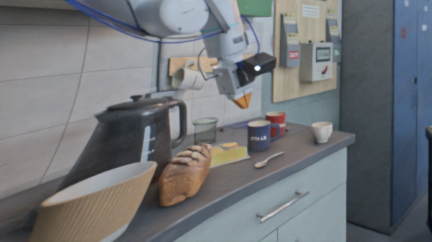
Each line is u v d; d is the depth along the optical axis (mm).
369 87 2095
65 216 638
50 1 792
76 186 689
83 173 819
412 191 2264
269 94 1652
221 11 730
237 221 840
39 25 965
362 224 2067
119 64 1067
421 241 1931
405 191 2148
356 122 2128
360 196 2085
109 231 667
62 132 1000
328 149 1153
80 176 819
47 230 639
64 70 990
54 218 638
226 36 738
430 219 1995
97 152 824
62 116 996
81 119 1018
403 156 2129
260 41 1591
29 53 957
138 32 651
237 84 763
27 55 956
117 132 833
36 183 993
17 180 976
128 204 674
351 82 2164
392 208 1975
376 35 2091
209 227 775
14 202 933
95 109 1034
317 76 1812
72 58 998
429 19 2645
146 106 862
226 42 739
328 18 2065
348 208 2124
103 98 1044
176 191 742
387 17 2059
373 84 2082
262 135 1089
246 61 721
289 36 1692
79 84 1009
